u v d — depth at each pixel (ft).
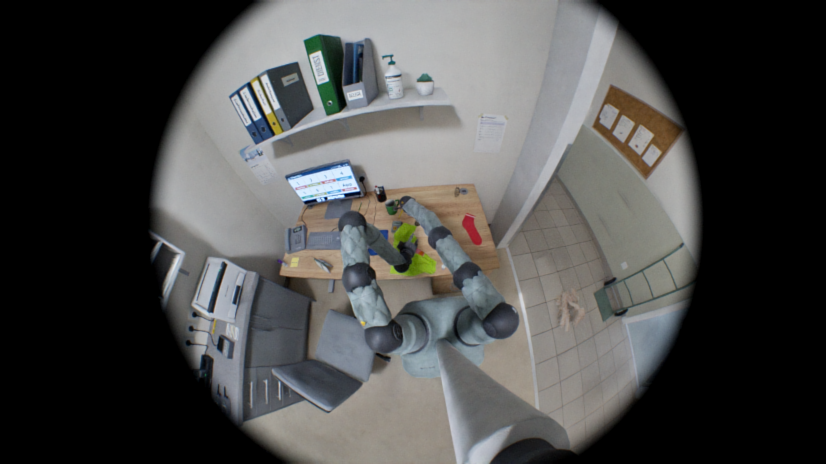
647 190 2.748
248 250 3.578
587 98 1.581
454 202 4.182
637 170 3.056
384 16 1.377
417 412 2.974
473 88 2.514
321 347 2.948
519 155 3.800
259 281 2.740
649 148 2.319
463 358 0.614
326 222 3.988
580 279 4.879
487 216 5.949
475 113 2.948
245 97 1.229
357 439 2.242
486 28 1.552
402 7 1.282
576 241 5.872
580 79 1.367
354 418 2.712
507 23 1.414
